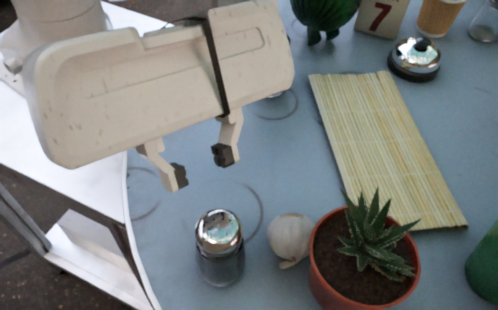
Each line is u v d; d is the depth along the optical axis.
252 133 0.485
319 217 0.418
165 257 0.386
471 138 0.491
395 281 0.314
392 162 0.454
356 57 0.579
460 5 0.566
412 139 0.473
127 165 0.450
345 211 0.332
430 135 0.492
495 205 0.433
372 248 0.295
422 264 0.390
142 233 0.400
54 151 0.229
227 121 0.311
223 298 0.364
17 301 1.078
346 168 0.445
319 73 0.555
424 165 0.449
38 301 1.080
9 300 1.079
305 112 0.509
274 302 0.363
